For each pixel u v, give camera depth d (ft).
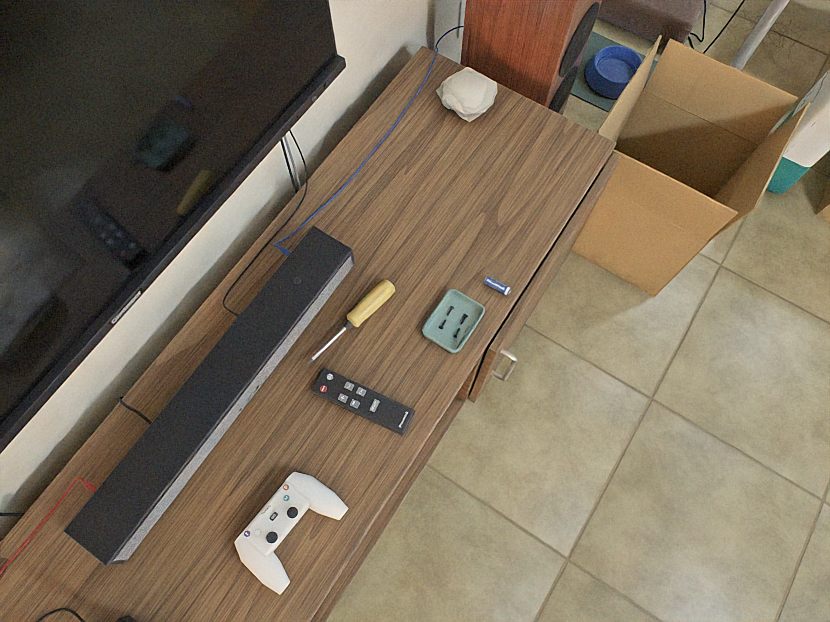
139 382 3.209
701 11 6.058
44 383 2.310
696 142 4.875
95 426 3.457
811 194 5.605
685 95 4.584
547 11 3.530
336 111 3.942
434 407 3.154
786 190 5.546
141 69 1.928
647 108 4.881
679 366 4.994
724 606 4.329
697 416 4.839
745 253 5.380
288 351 3.271
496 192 3.640
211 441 2.977
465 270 3.447
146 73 1.954
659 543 4.487
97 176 2.006
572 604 4.337
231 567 2.871
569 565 4.433
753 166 4.341
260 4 2.245
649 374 4.969
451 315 3.331
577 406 4.872
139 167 2.152
